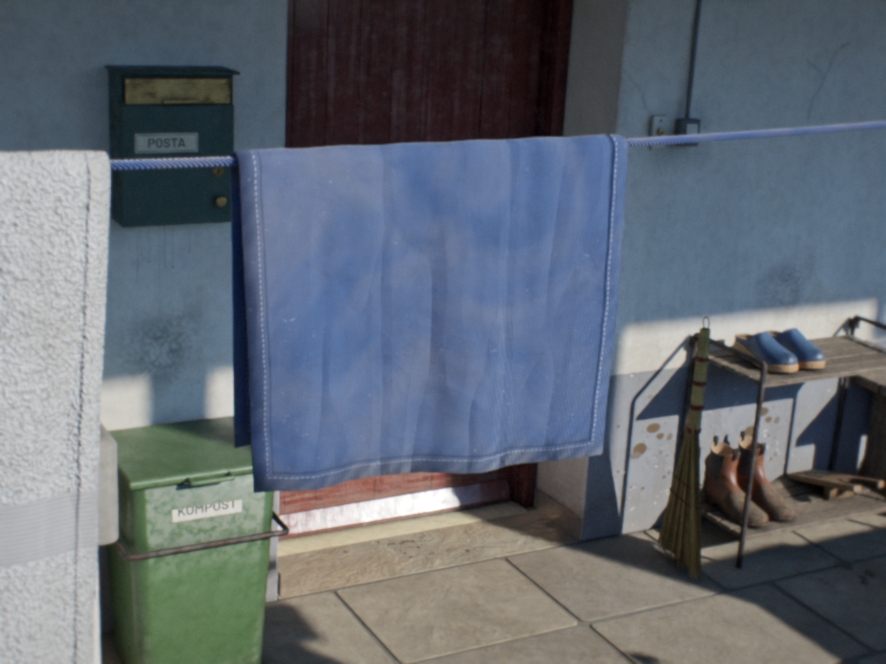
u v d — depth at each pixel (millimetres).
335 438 799
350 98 3822
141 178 3109
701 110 3978
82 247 700
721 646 3629
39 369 703
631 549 4185
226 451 3242
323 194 758
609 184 849
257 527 3236
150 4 3129
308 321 770
